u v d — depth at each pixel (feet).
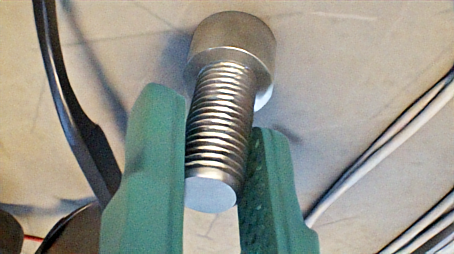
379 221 0.791
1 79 0.671
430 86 0.586
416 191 0.726
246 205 0.468
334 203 0.772
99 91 0.663
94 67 0.633
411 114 0.605
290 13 0.540
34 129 0.737
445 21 0.522
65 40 0.608
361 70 0.582
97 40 0.601
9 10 0.586
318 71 0.591
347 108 0.627
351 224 0.806
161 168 0.386
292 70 0.595
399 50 0.555
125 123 0.702
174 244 0.350
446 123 0.624
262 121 0.664
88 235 0.777
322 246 0.865
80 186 0.829
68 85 0.526
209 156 0.424
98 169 0.572
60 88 0.516
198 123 0.456
